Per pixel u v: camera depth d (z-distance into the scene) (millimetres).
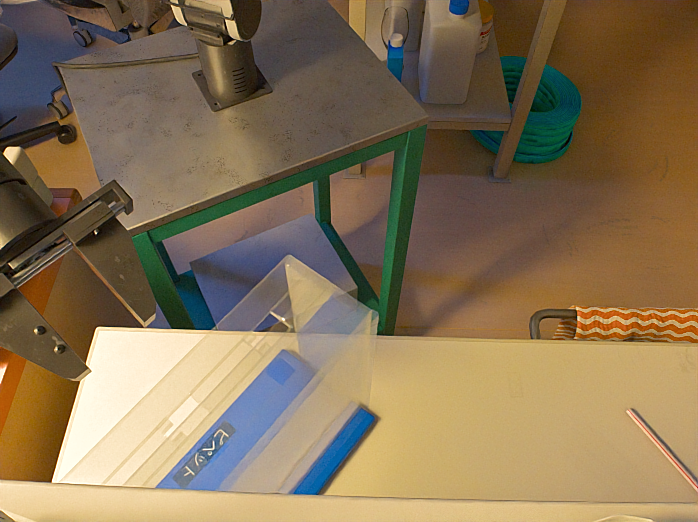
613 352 588
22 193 378
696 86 2035
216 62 719
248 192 709
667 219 1693
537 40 1361
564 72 2072
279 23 875
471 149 1852
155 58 817
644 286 1563
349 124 750
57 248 389
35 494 182
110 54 835
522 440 538
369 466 525
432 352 589
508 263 1606
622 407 555
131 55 833
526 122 1703
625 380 571
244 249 1244
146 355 587
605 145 1865
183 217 688
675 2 2335
